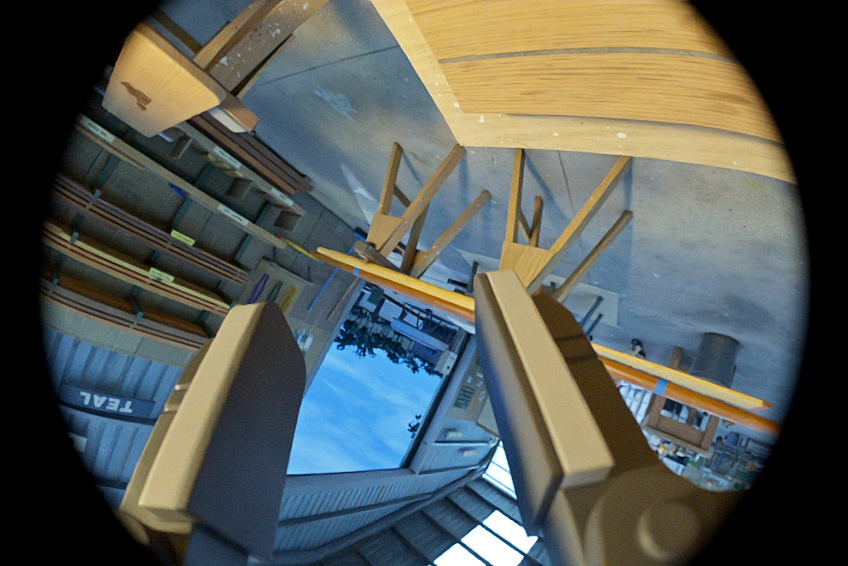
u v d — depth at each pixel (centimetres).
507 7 19.5
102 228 254.3
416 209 173.9
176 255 288.9
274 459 5.1
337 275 468.7
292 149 288.6
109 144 209.1
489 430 994.9
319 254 224.9
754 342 201.9
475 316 6.7
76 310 220.2
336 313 486.3
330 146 246.7
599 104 23.2
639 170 126.8
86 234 245.1
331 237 443.9
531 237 171.4
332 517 623.7
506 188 188.9
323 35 137.1
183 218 305.3
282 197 323.0
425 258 198.4
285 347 6.3
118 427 318.3
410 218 174.7
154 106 84.8
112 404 294.9
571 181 155.4
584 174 146.3
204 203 279.4
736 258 140.7
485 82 26.6
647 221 153.4
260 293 379.2
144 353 306.4
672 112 20.5
